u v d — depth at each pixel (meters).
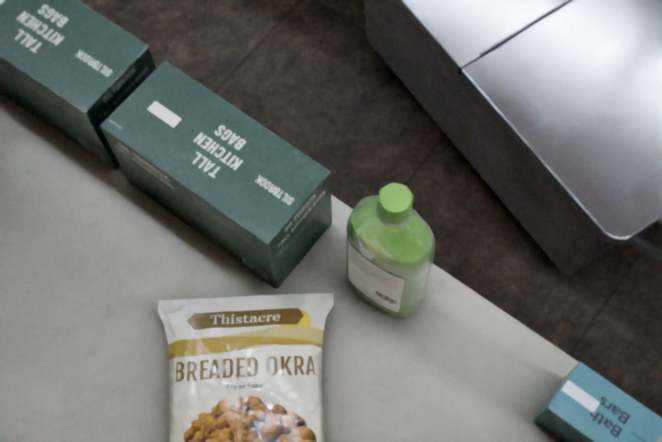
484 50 2.020
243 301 0.982
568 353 2.297
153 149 0.931
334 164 2.505
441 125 2.414
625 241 1.864
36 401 0.970
